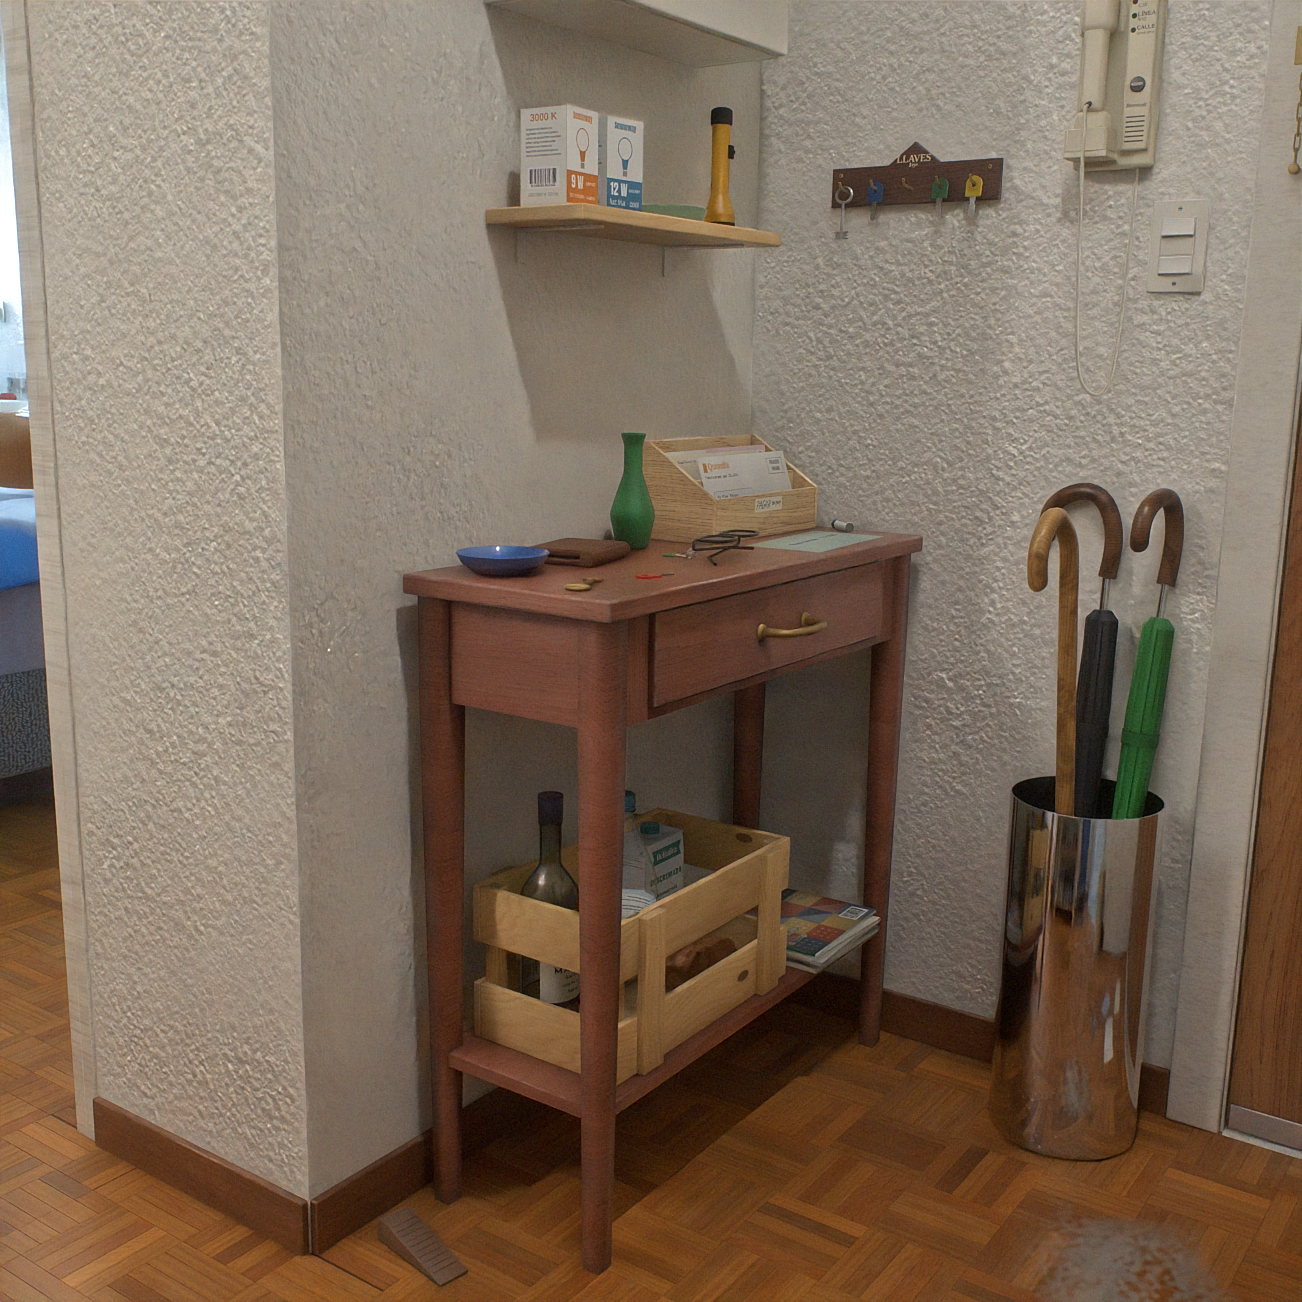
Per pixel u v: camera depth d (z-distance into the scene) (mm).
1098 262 1931
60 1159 1897
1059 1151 1931
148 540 1679
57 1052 2186
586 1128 1647
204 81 1505
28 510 3171
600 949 1590
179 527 1642
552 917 1705
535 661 1592
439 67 1634
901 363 2117
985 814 2149
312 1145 1688
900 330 2110
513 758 1902
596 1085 1627
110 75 1591
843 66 2099
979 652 2116
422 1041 1825
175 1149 1819
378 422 1627
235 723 1638
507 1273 1676
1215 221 1839
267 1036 1692
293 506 1541
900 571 2086
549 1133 1980
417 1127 1838
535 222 1696
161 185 1570
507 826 1910
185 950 1761
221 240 1527
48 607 1811
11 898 2794
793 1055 2213
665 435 2093
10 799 3407
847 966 2331
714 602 1679
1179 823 1984
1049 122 1941
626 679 1554
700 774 2294
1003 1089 1980
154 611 1693
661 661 1603
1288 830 1901
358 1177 1743
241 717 1630
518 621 1598
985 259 2020
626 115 1924
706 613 1668
